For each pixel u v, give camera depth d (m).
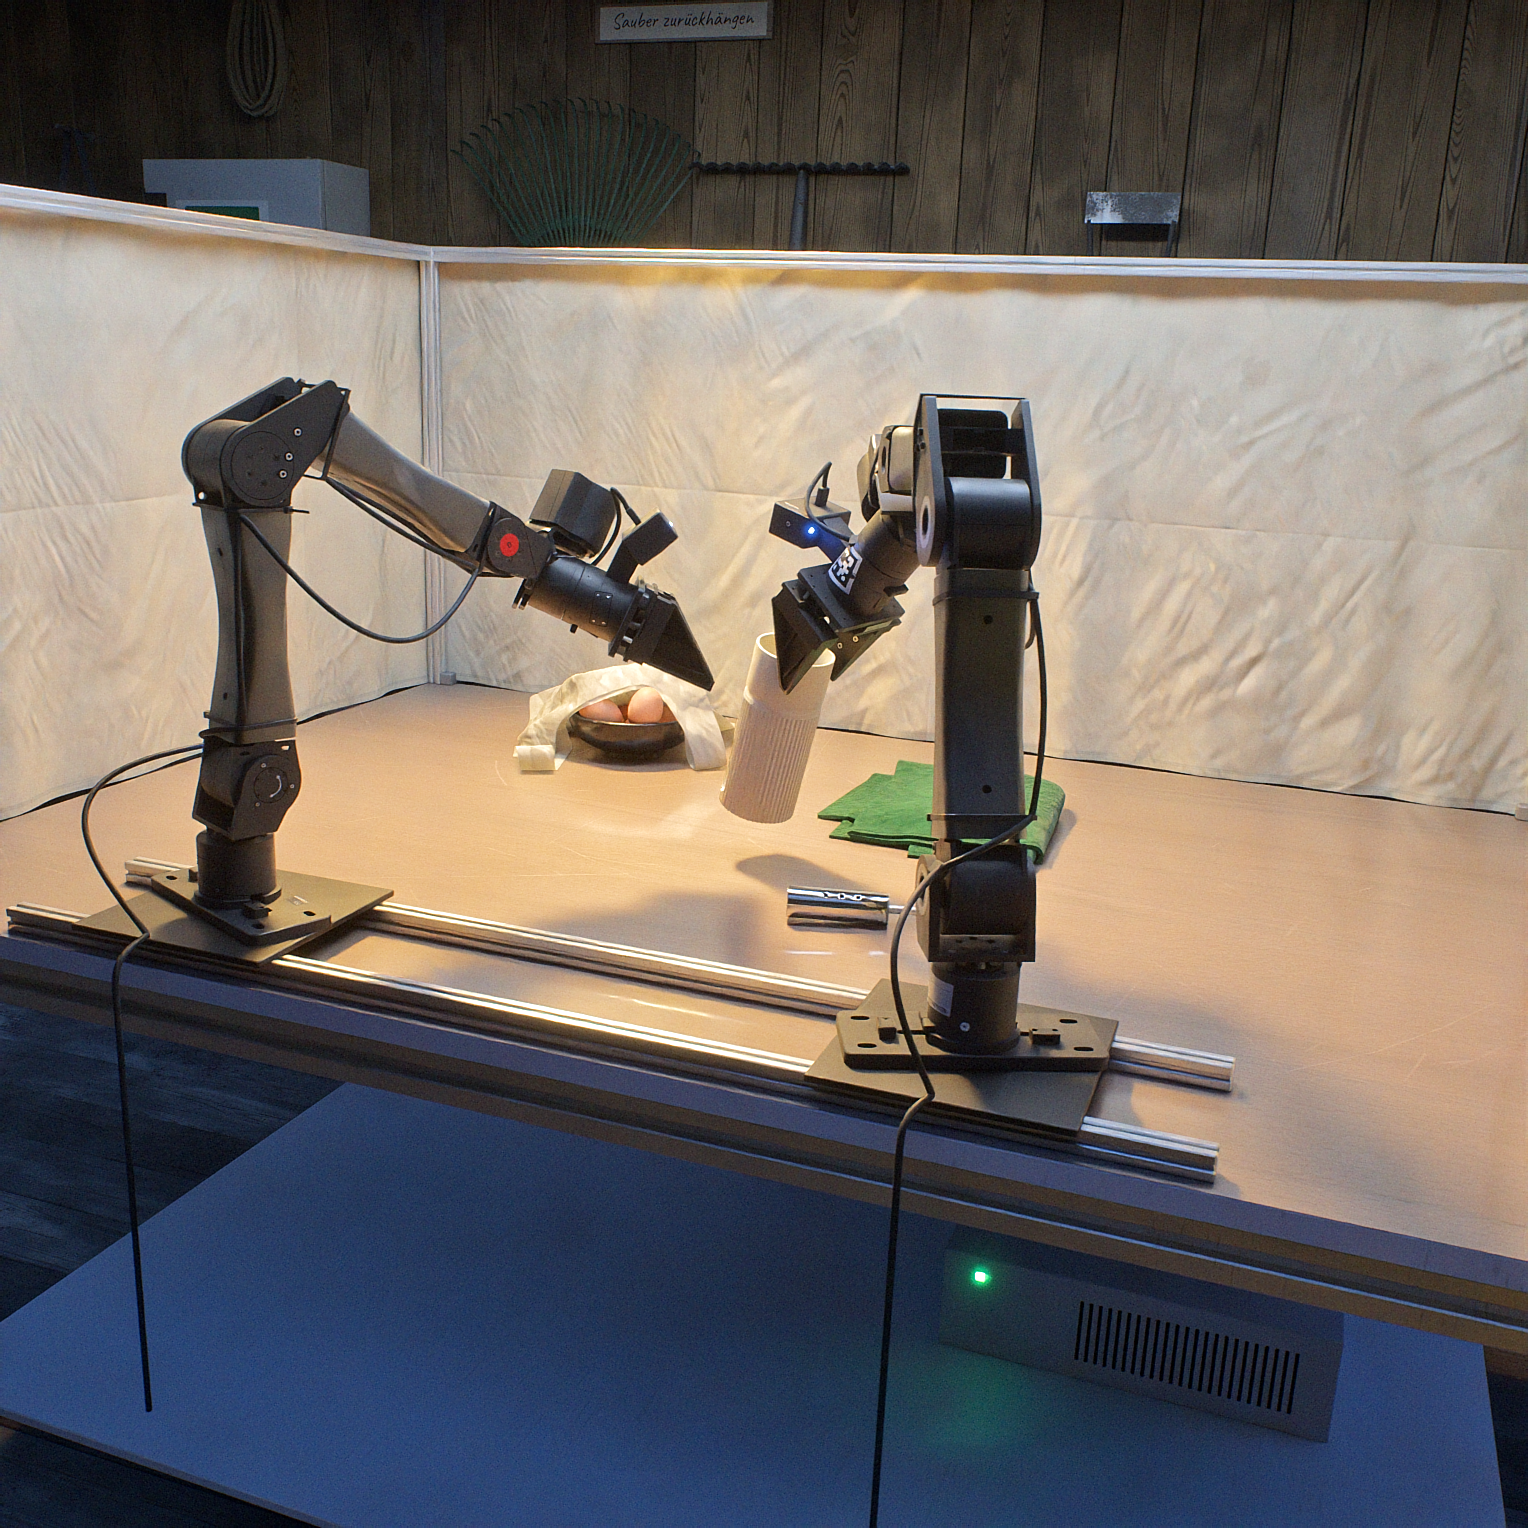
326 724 2.072
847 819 1.722
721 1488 1.481
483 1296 1.765
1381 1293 0.967
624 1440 1.541
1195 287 1.862
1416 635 1.868
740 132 2.569
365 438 1.283
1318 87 2.270
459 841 1.608
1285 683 1.932
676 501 2.160
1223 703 1.959
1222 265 1.815
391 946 1.322
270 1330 1.690
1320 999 1.289
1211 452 1.898
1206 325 1.867
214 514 1.232
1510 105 2.195
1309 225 2.318
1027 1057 1.077
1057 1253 1.681
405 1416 1.563
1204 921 1.461
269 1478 1.471
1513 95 2.191
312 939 1.330
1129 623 1.990
